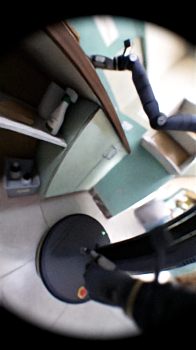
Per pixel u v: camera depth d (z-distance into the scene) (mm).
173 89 501
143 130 757
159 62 371
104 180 1038
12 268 175
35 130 219
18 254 242
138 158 808
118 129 381
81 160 474
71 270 237
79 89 222
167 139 630
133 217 1743
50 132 282
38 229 424
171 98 540
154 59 340
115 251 295
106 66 181
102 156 590
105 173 998
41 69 195
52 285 151
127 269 195
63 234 347
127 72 436
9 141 410
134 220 1666
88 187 1055
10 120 144
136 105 763
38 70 206
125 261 219
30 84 243
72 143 332
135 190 834
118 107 788
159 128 284
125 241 311
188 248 116
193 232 131
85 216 544
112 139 478
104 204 1046
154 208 1567
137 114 772
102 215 1045
